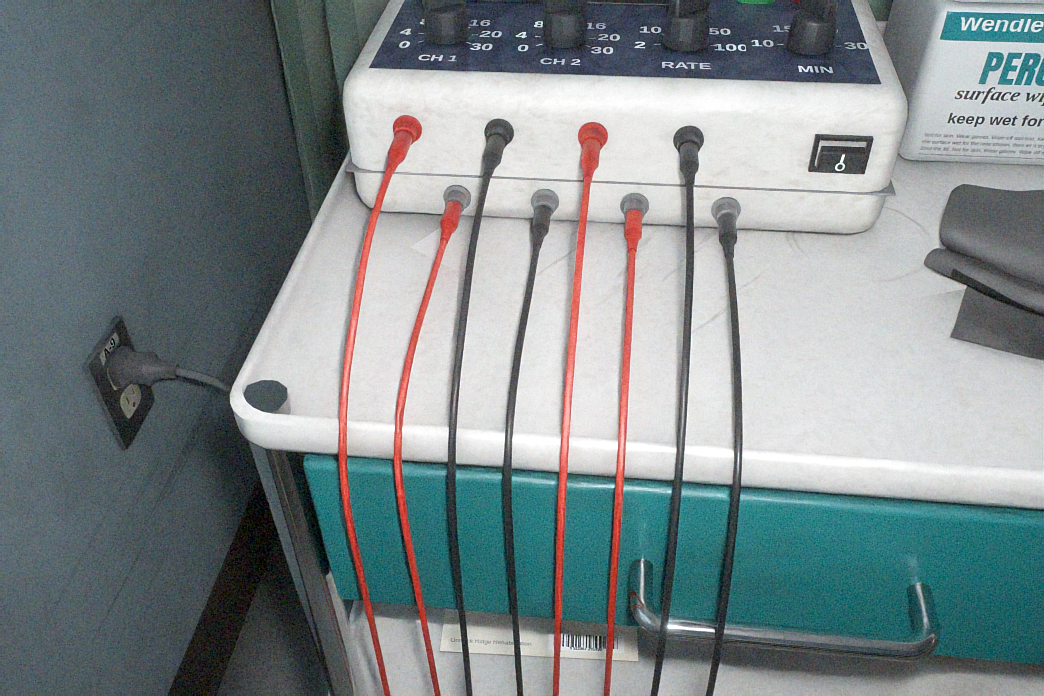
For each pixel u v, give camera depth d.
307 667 1.169
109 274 0.866
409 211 0.491
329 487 0.408
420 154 0.462
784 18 0.481
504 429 0.387
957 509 0.374
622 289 0.454
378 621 0.615
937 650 0.436
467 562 0.434
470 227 0.497
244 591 1.232
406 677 0.585
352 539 0.402
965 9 0.473
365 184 0.479
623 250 0.478
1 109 0.703
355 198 0.521
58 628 0.820
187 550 1.065
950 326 0.428
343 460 0.378
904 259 0.467
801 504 0.379
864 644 0.383
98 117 0.832
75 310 0.815
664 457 0.366
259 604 1.239
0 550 0.734
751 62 0.444
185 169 1.002
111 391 0.872
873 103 0.421
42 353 0.772
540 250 0.480
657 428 0.386
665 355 0.419
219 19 1.061
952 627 0.422
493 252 0.480
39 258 0.760
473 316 0.442
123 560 0.924
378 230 0.497
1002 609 0.408
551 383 0.407
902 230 0.485
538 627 0.608
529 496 0.396
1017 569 0.389
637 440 0.368
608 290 0.454
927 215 0.495
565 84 0.436
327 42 1.060
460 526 0.416
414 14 0.496
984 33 0.477
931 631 0.386
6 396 0.730
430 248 0.484
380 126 0.454
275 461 0.405
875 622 0.427
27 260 0.745
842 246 0.476
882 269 0.461
